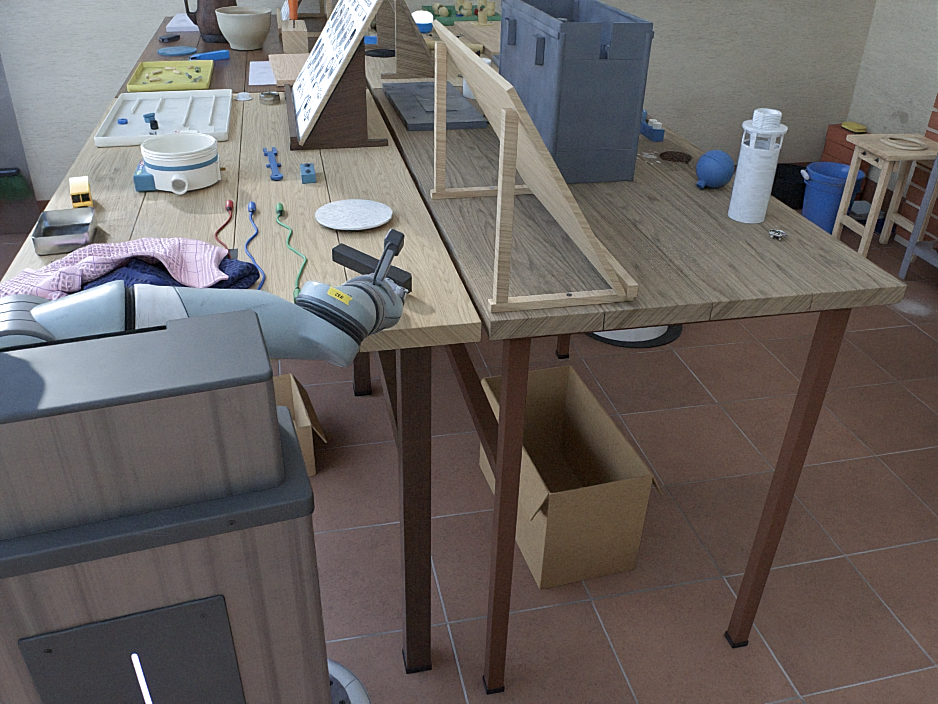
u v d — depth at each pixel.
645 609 1.616
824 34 3.465
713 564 1.725
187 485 0.487
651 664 1.502
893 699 1.443
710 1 3.281
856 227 3.083
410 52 2.050
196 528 0.485
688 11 3.283
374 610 1.596
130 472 0.469
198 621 0.523
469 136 1.647
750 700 1.439
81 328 0.649
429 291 1.043
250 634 0.548
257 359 0.480
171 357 0.479
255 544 0.510
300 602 0.549
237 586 0.522
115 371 0.465
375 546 1.747
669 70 3.397
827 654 1.528
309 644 0.573
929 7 3.153
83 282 0.954
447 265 1.112
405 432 1.185
